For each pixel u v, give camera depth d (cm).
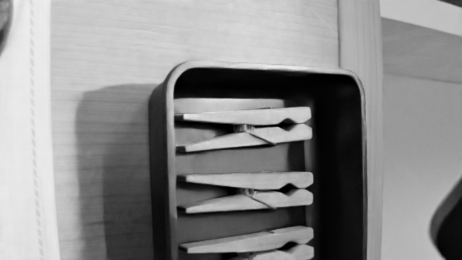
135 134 24.8
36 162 22.3
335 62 31.3
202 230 26.3
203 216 26.4
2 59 21.6
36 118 22.3
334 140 28.9
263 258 26.6
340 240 28.5
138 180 24.8
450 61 58.8
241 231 27.5
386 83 70.3
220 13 27.4
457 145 78.5
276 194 27.1
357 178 27.7
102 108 24.0
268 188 26.8
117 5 24.5
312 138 29.8
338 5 31.9
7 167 21.6
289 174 27.5
